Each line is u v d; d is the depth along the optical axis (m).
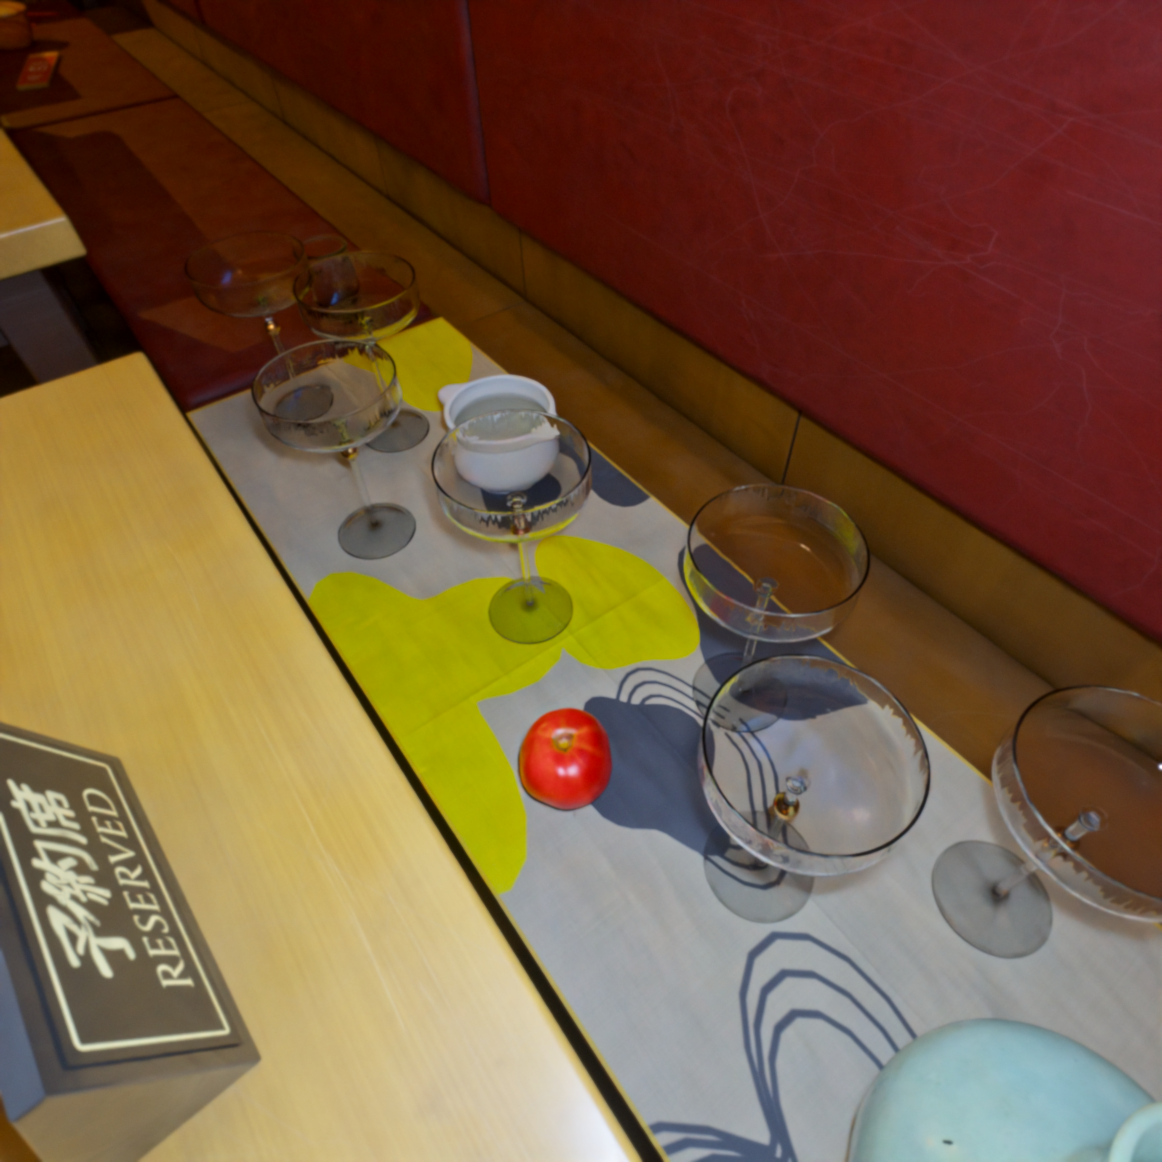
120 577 0.286
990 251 0.423
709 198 0.578
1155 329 0.376
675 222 0.621
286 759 0.235
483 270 1.047
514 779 0.506
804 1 0.442
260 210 1.100
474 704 0.545
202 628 0.270
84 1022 0.148
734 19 0.486
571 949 0.436
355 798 0.226
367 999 0.191
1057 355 0.421
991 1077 0.294
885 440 0.550
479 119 0.808
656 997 0.419
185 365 0.839
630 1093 0.390
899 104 0.426
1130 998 0.415
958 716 0.575
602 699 0.546
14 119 1.370
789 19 0.455
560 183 0.726
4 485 0.322
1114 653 0.537
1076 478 0.446
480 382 0.684
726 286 0.608
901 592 0.656
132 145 1.277
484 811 0.492
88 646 0.265
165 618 0.273
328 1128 0.174
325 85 1.075
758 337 0.606
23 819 0.178
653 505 0.678
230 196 1.134
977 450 0.492
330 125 1.264
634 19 0.553
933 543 0.626
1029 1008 0.413
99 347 1.667
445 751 0.521
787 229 0.531
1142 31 0.326
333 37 0.979
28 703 0.250
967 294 0.446
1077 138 0.364
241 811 0.224
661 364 0.819
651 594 0.610
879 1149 0.298
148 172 1.199
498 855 0.473
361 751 0.237
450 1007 0.189
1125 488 0.425
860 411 0.557
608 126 0.632
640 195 0.640
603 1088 0.756
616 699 0.546
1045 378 0.432
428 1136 0.172
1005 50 0.371
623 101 0.603
